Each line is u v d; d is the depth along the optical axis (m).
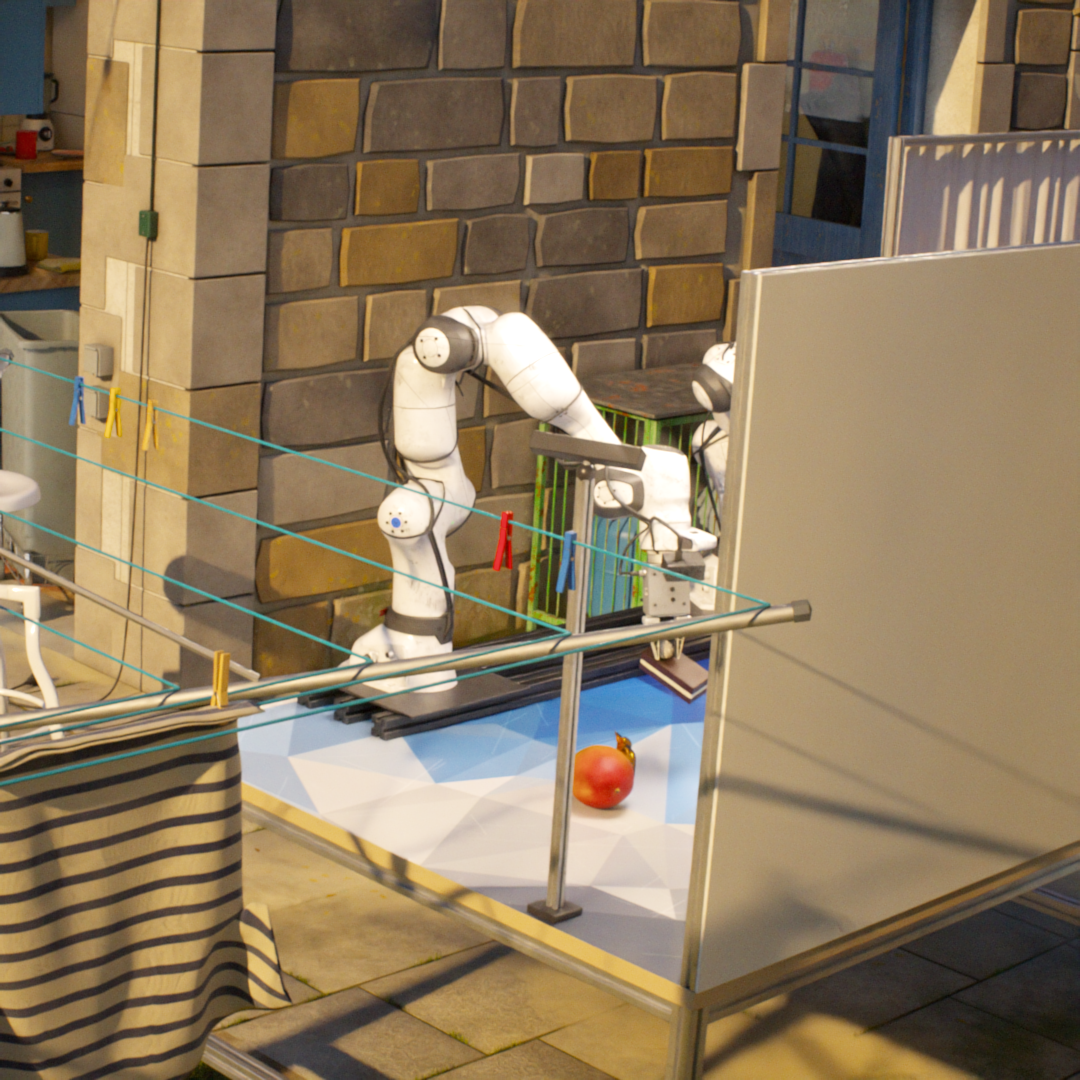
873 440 3.490
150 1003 2.535
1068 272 3.738
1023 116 8.900
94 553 7.069
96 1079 2.506
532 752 4.447
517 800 4.213
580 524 3.596
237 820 2.555
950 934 5.618
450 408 4.508
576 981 5.295
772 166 8.004
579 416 4.426
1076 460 3.867
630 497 4.303
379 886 5.744
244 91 6.521
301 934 5.460
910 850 3.791
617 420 7.790
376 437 7.149
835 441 3.431
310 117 6.704
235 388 6.728
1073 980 5.391
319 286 6.863
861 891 3.725
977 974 5.408
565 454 3.580
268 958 2.597
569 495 7.721
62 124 11.777
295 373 6.893
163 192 6.596
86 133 6.824
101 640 7.093
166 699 2.868
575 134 7.391
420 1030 5.031
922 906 3.863
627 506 4.279
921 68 8.800
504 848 4.002
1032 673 3.917
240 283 6.659
